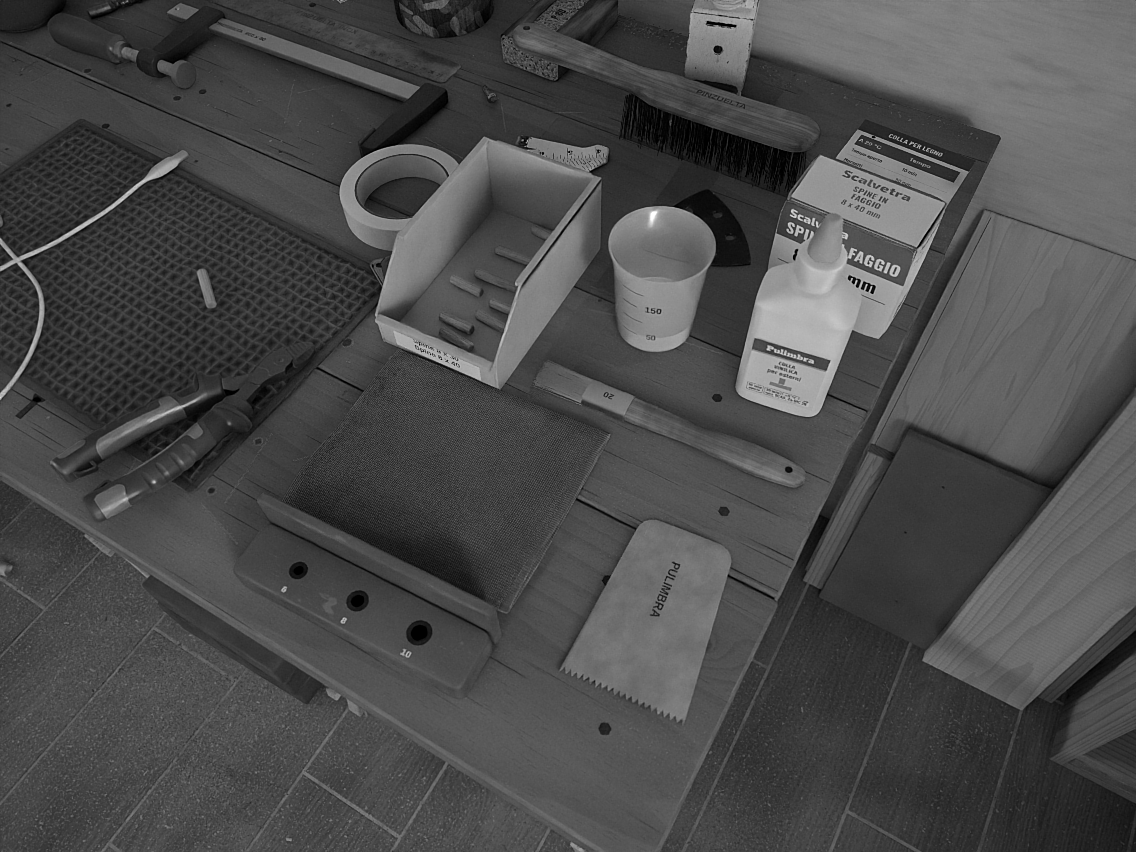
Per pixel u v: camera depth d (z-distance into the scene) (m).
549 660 0.542
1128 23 0.715
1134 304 0.884
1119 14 0.713
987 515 1.120
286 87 0.854
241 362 0.668
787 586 1.417
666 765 0.507
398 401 0.642
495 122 0.821
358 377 0.662
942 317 1.003
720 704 0.525
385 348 0.677
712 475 0.611
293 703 1.329
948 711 1.306
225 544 0.588
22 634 1.396
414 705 0.528
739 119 0.728
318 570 0.553
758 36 0.889
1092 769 1.228
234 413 0.615
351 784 1.264
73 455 0.590
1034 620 1.171
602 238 0.737
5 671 1.363
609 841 0.486
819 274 0.527
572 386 0.648
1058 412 1.007
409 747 1.291
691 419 0.637
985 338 0.993
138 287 0.711
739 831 1.222
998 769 1.261
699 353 0.669
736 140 0.762
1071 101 0.781
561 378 0.648
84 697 1.339
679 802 0.496
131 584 1.438
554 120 0.821
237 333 0.684
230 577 0.575
